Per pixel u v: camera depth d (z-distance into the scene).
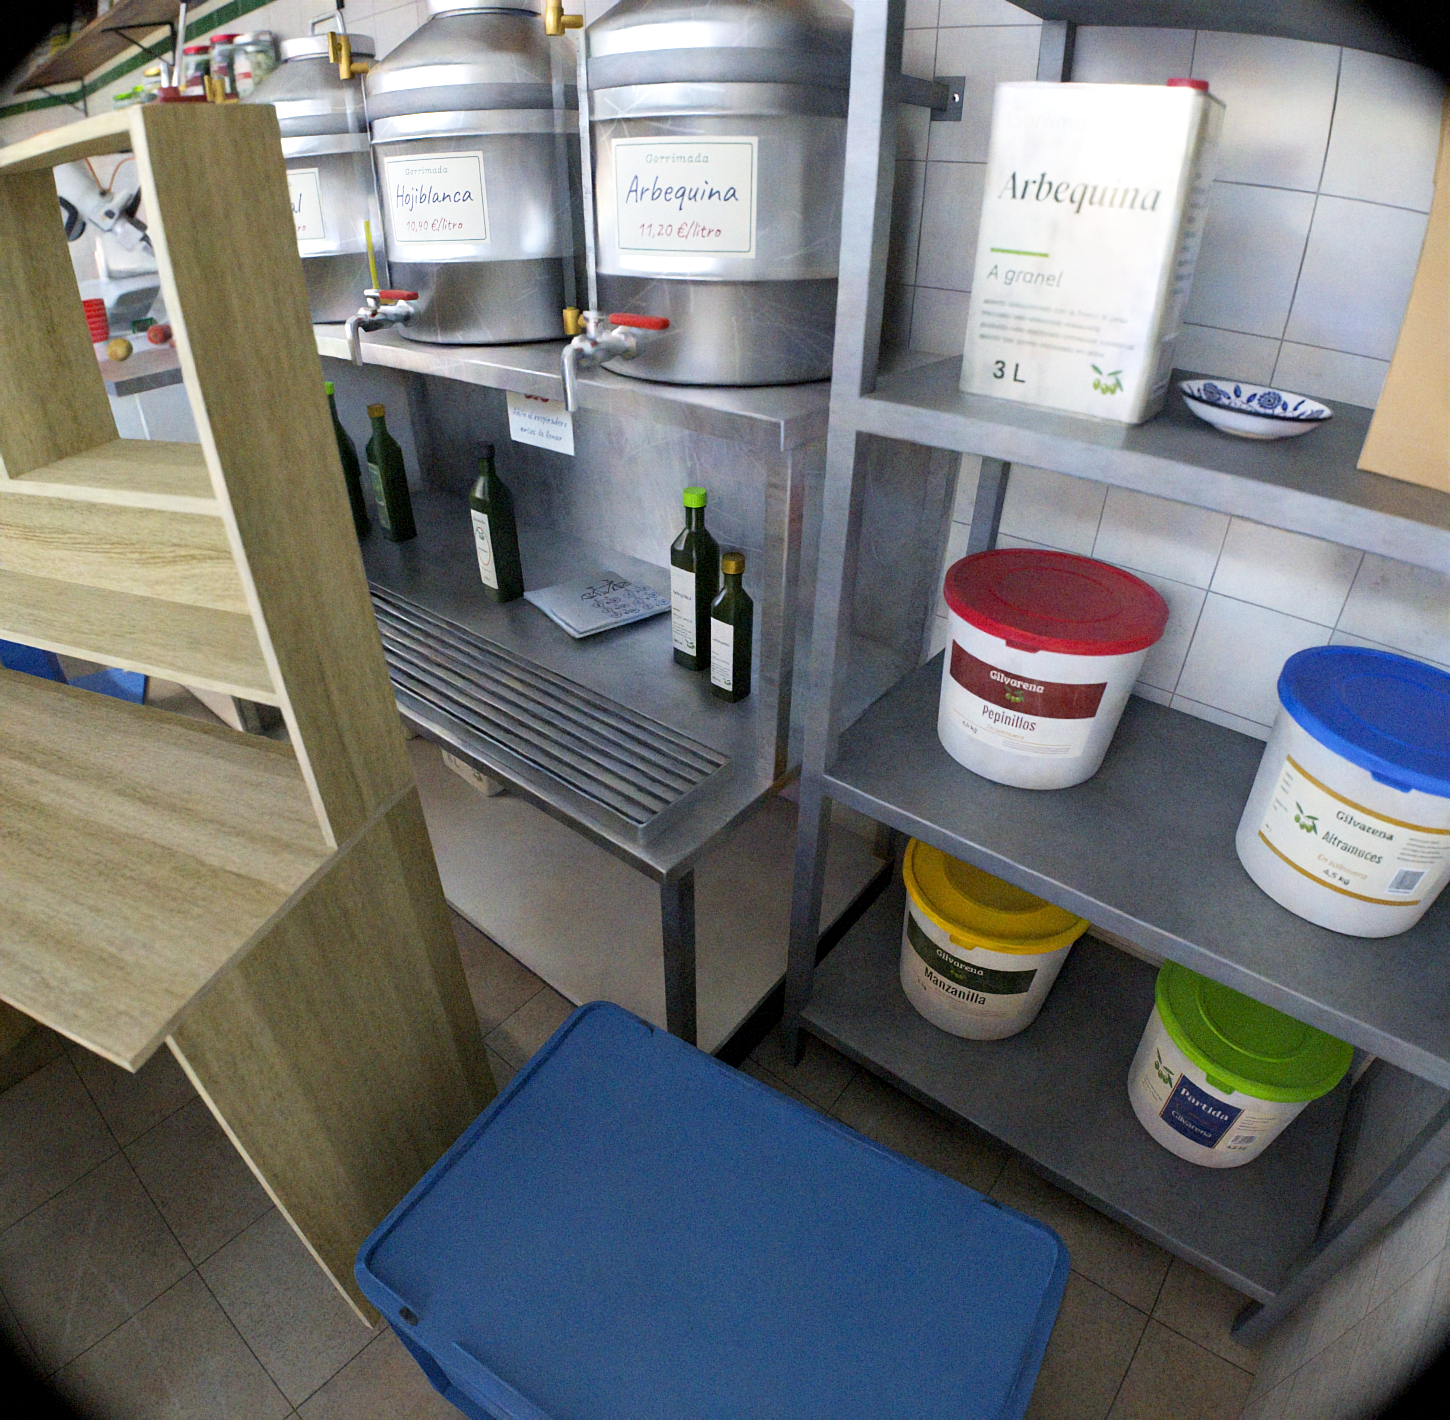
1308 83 0.701
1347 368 0.800
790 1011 1.215
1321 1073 0.881
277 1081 0.731
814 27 0.709
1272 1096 0.866
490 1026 1.335
